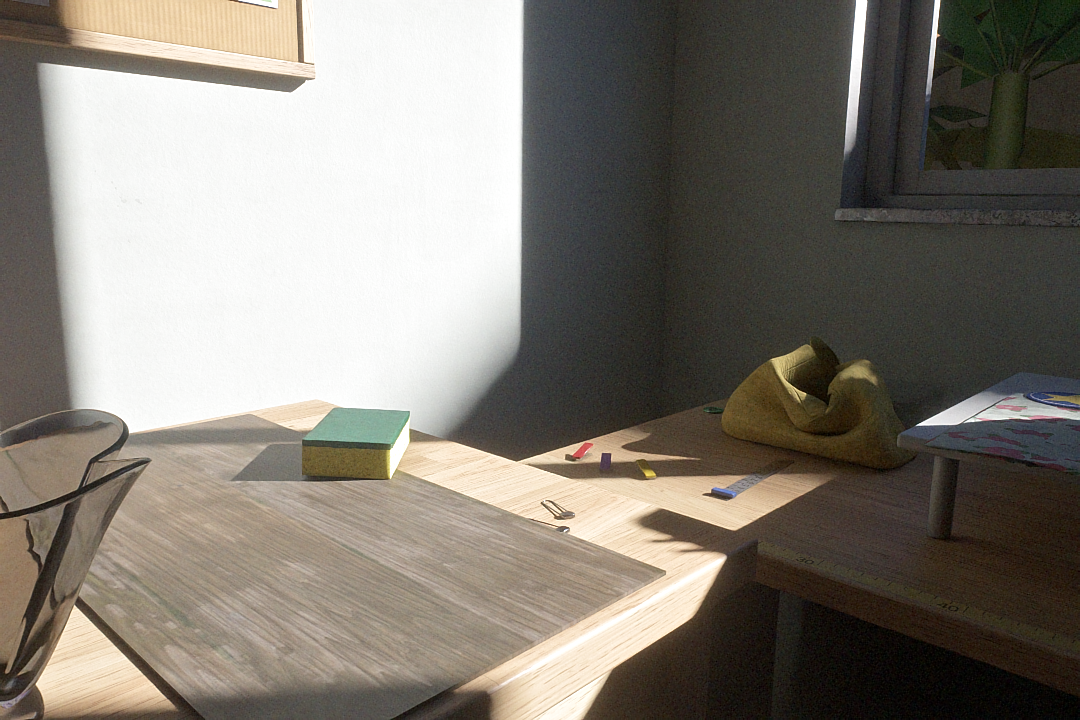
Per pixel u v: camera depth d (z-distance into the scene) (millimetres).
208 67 798
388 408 1016
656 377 1434
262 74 835
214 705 351
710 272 1350
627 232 1317
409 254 1006
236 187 835
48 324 727
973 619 522
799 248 1238
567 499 612
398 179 979
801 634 1319
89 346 755
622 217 1302
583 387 1290
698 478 786
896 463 819
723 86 1291
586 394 1298
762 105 1250
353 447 636
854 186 1215
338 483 631
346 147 922
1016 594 557
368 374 987
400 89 964
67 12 694
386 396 1011
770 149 1250
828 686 1297
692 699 550
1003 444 602
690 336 1393
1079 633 506
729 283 1328
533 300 1179
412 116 981
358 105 925
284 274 888
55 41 687
